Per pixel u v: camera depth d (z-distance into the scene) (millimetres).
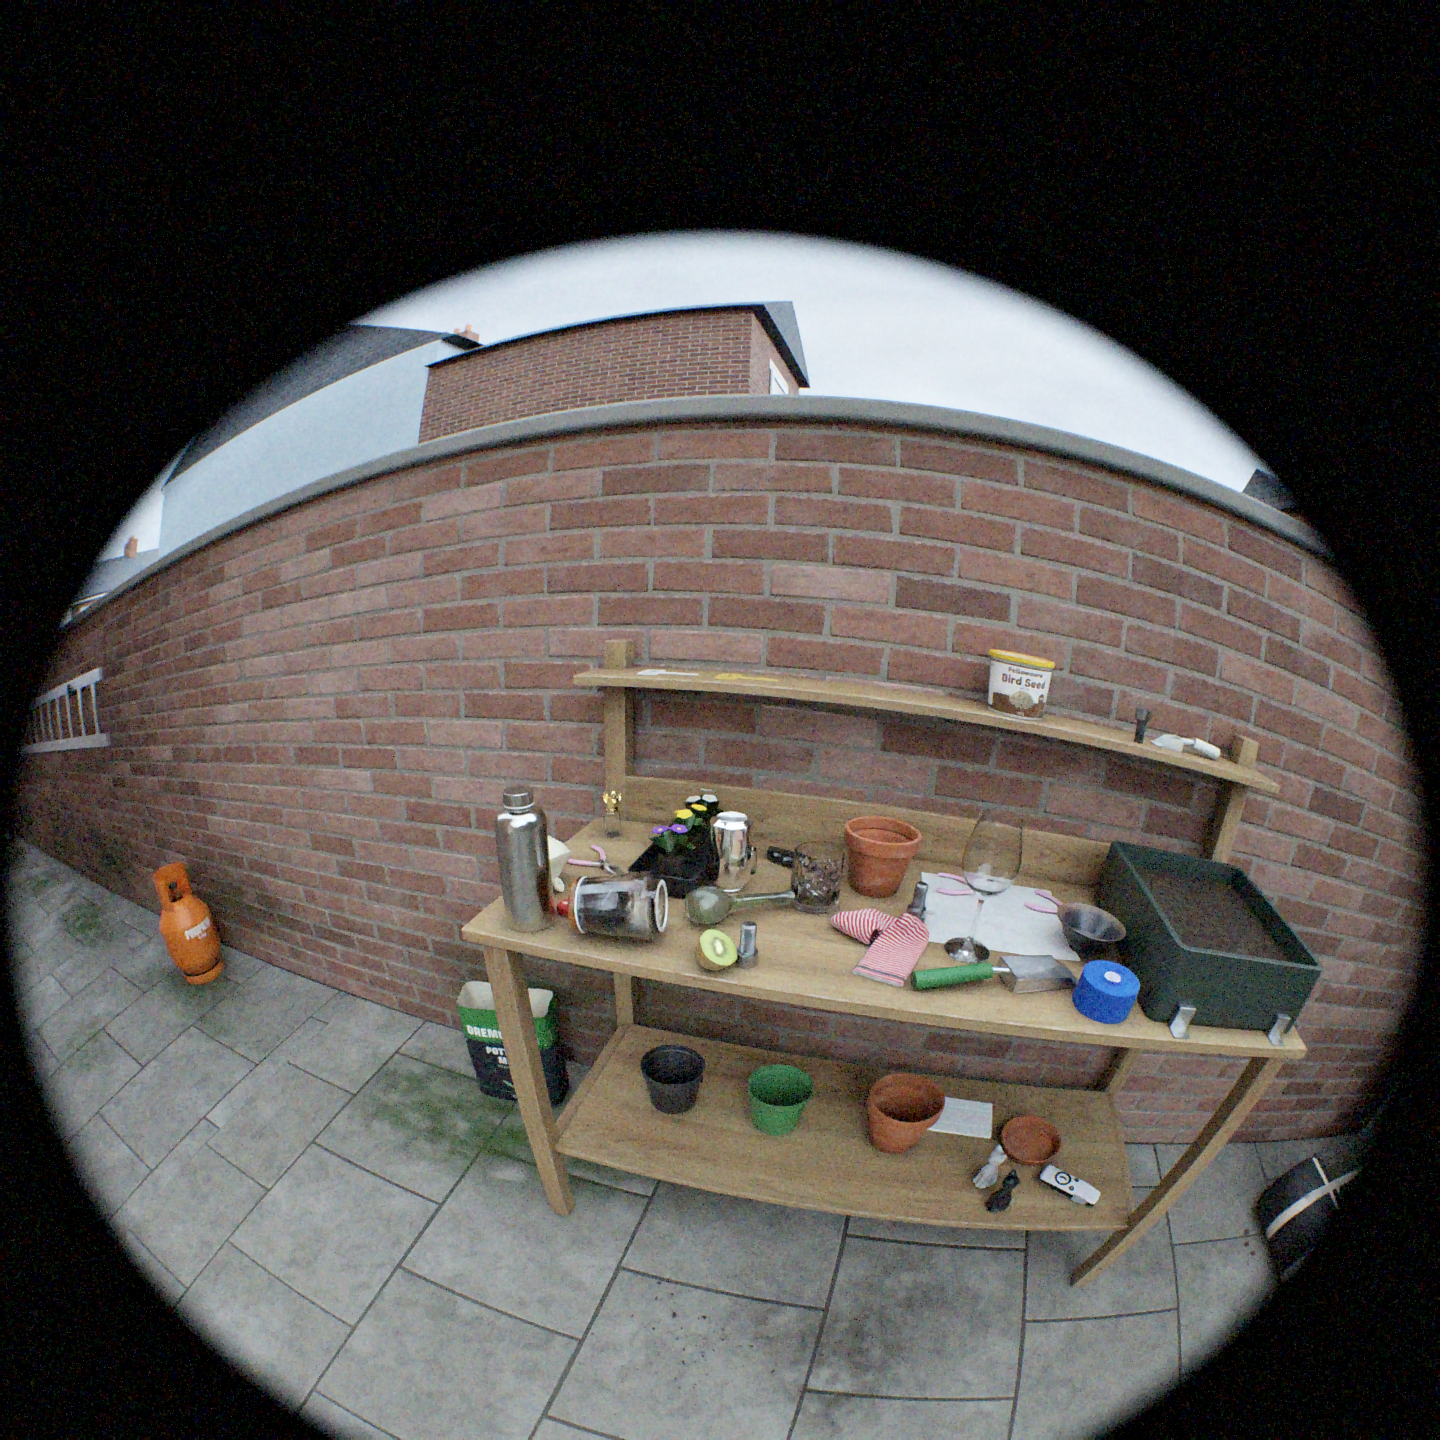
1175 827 1076
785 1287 1169
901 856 994
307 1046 1750
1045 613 972
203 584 1378
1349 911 984
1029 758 1113
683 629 1174
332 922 1868
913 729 1154
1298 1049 640
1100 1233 1206
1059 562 917
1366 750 809
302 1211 1179
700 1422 836
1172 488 740
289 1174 1277
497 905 985
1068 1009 776
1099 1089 1378
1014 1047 1427
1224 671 893
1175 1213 1202
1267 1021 679
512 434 993
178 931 1796
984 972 812
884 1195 1113
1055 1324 982
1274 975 647
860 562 1024
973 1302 1086
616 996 1569
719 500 1024
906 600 1038
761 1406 876
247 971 2068
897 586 1030
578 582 1168
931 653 1076
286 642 1408
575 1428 797
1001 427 785
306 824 1696
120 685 1722
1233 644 859
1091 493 821
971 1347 969
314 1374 754
